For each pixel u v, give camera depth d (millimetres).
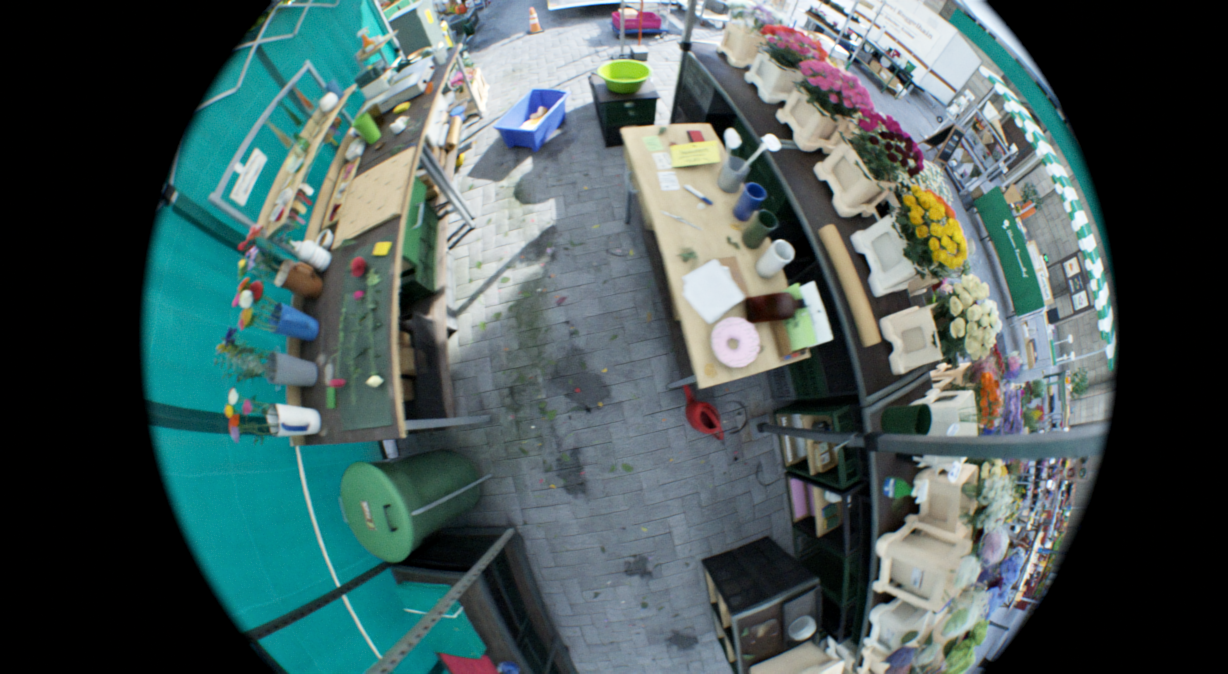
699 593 1435
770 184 1245
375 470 800
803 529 1392
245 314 437
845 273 924
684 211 1088
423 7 1223
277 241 638
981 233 2355
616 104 1717
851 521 1189
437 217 1596
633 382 1735
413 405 1367
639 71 1664
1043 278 1110
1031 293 1403
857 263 1011
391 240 929
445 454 1378
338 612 506
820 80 779
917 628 421
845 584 918
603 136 2130
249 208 501
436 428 1348
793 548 1502
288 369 629
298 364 693
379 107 1095
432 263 1505
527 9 3198
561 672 1078
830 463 1329
